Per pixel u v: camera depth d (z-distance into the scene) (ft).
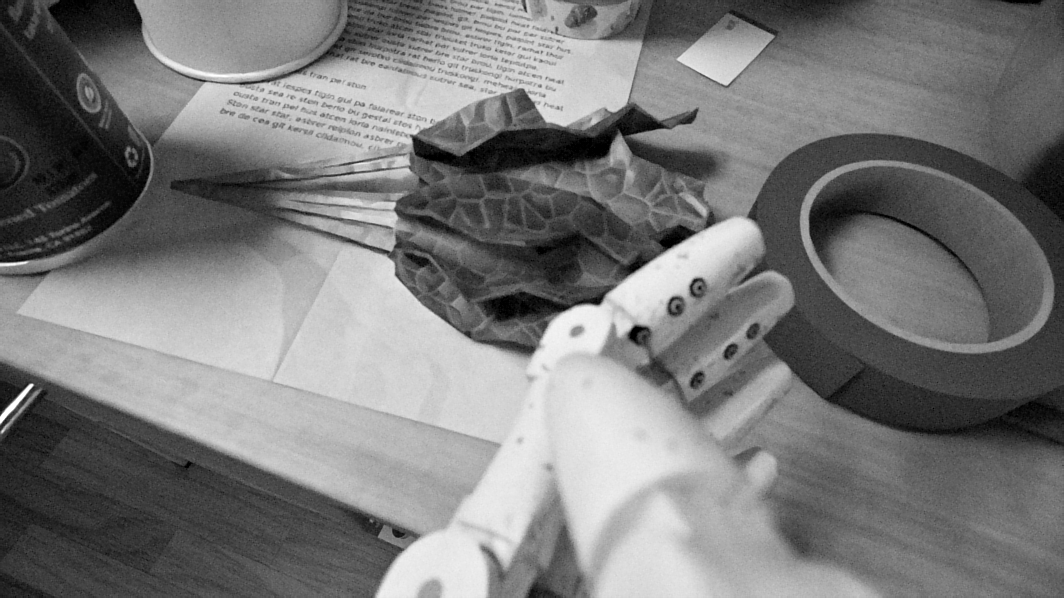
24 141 0.546
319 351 0.630
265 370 0.615
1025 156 0.723
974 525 0.593
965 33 1.010
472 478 0.578
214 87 0.811
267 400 0.602
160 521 2.915
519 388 0.626
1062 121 0.660
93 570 2.791
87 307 0.635
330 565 2.873
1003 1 1.066
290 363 0.620
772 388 0.409
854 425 0.637
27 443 3.052
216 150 0.756
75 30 0.849
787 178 0.697
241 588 2.797
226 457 0.607
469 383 0.624
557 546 0.304
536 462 0.270
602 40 0.926
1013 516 0.601
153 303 0.643
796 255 0.634
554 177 0.681
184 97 0.801
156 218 0.698
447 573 0.235
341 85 0.832
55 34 0.564
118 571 2.796
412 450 0.587
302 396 0.606
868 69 0.943
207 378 0.608
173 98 0.799
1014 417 0.630
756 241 0.335
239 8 0.748
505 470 0.271
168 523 2.913
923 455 0.626
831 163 0.713
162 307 0.641
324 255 0.690
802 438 0.625
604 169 0.676
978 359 0.572
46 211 0.599
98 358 0.610
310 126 0.789
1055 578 0.574
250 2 0.748
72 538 2.851
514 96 0.701
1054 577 0.574
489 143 0.659
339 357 0.628
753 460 0.438
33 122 0.545
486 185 0.609
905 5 1.038
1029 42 0.722
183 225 0.696
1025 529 0.595
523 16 0.940
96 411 0.839
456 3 0.944
